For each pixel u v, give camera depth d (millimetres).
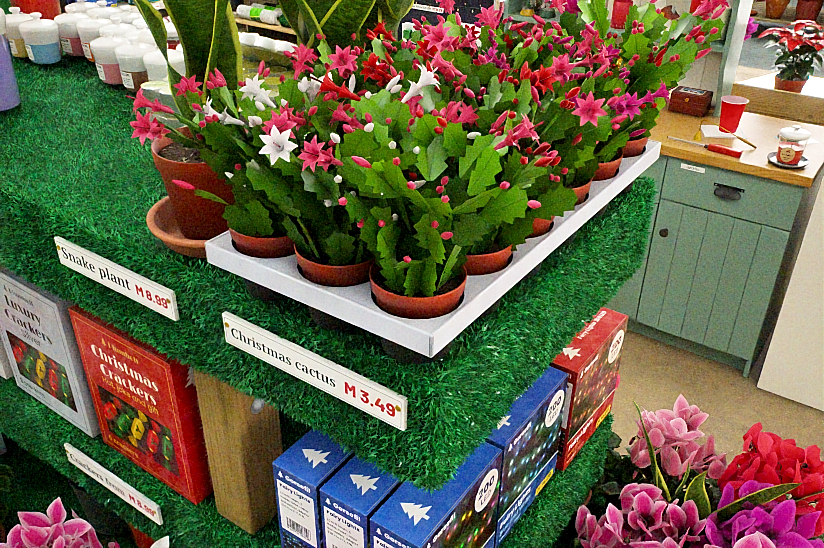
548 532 1107
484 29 882
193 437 1006
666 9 2887
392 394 675
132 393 1025
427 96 696
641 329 3193
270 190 595
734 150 2621
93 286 938
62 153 1074
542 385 998
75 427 1193
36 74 1396
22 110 1228
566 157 706
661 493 1286
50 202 942
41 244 967
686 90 2999
